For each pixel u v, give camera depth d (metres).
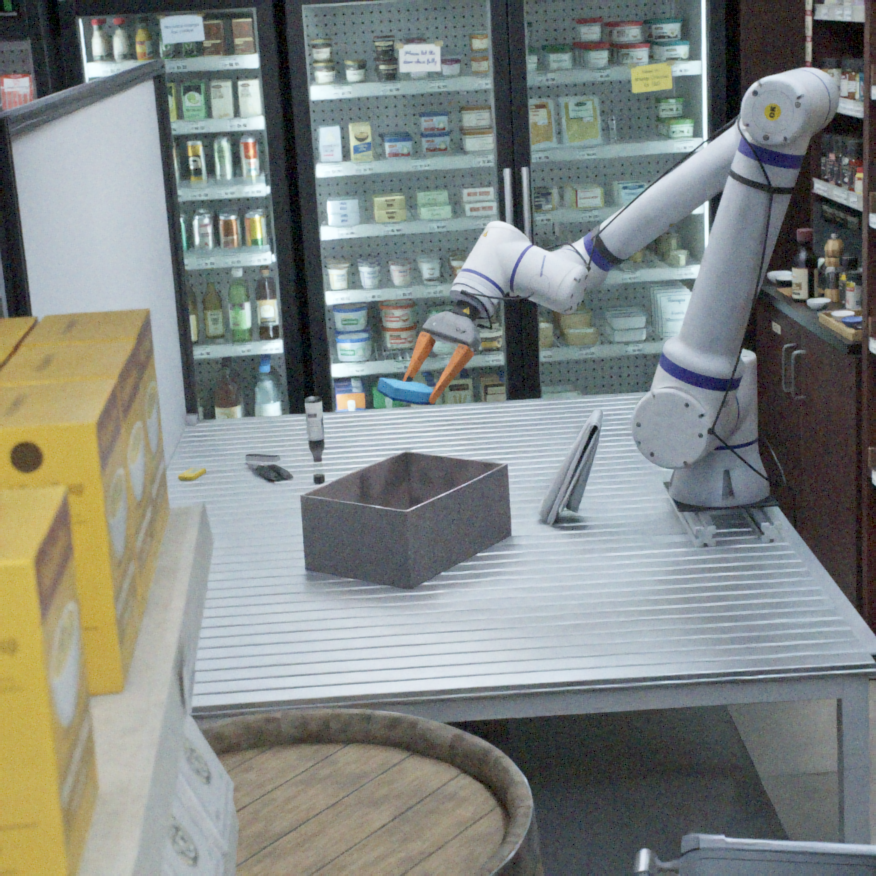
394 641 2.986
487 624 3.039
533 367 5.396
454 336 3.381
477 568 3.327
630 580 3.222
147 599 1.220
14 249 2.588
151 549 1.259
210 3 5.108
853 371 4.448
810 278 4.940
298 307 5.438
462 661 2.882
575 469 3.551
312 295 5.290
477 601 3.152
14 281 2.606
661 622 3.002
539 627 3.011
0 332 1.311
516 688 2.782
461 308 3.405
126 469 1.156
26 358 1.211
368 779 2.252
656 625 2.990
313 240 5.251
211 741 2.352
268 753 2.345
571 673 2.808
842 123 5.250
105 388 1.104
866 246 4.312
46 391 1.106
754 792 3.494
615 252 3.441
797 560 3.276
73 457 1.024
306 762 2.312
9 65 5.597
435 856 2.047
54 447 1.022
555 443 4.173
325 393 5.364
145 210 4.083
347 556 3.305
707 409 3.249
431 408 4.583
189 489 3.971
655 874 1.981
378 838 2.098
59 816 0.808
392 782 2.239
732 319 3.208
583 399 4.583
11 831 0.807
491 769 2.214
